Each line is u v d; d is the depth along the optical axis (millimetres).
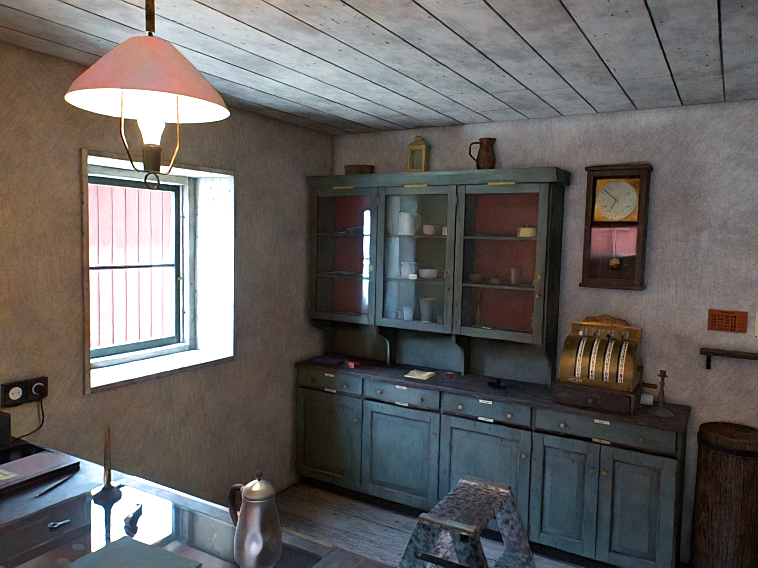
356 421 3756
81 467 2068
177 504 1804
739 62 2374
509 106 3221
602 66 2455
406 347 4035
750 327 3030
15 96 2395
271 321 3807
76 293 2662
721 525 2834
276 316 3846
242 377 3608
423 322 3647
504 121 3618
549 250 3253
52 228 2552
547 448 3175
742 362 3056
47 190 2524
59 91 2545
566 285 3482
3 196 2377
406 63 2466
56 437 2625
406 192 3657
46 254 2537
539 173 3207
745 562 2803
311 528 3503
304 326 4108
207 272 3582
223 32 2145
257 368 3720
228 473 3557
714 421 3135
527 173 3238
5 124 2369
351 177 3809
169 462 3170
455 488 2313
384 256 3773
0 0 1915
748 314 3031
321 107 3347
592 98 3002
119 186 3240
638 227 3143
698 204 3117
